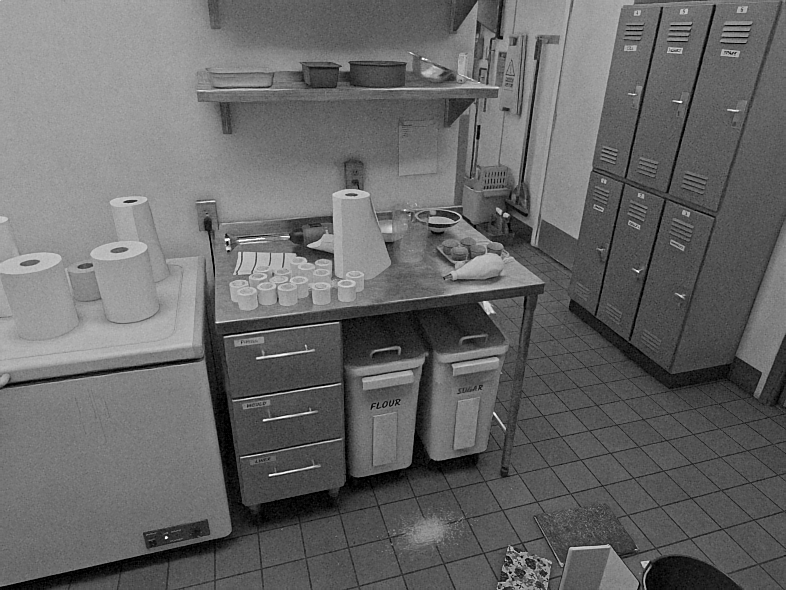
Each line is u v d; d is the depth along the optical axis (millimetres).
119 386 1479
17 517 1564
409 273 1846
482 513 2037
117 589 1735
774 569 1847
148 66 1814
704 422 2544
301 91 1736
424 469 2236
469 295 1727
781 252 2514
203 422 1608
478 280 1805
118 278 1514
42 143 1822
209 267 2177
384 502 2076
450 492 2127
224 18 1818
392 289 1729
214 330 2137
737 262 2512
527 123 4311
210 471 1694
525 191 4563
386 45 2006
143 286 1566
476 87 1902
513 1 4495
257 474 1793
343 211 1690
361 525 1977
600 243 3119
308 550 1878
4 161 1812
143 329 1549
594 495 2128
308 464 1839
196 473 1682
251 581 1769
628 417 2567
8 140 1790
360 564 1833
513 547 1882
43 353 1426
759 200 2382
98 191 1936
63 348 1450
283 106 1993
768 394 2645
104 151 1886
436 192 2326
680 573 1599
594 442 2405
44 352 1431
